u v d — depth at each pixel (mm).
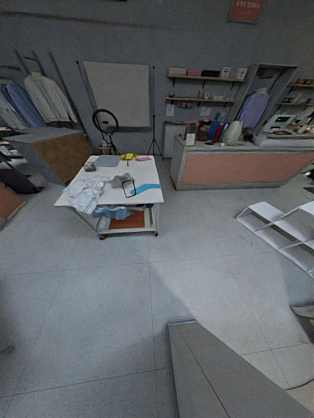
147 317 969
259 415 253
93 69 1869
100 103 2209
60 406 685
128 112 2363
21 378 746
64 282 1123
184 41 1887
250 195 2220
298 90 2525
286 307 1047
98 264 1249
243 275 1222
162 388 739
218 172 1952
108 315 969
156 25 1749
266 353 854
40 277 1145
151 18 1701
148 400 708
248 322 969
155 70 2110
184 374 394
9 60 1885
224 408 276
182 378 437
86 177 1054
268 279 1203
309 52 2100
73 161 2161
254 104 2445
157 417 672
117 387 736
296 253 1405
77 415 668
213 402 291
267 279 1203
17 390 717
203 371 397
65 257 1289
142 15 1676
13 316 946
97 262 1263
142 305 1022
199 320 967
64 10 1597
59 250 1342
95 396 711
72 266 1226
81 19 1659
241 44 1961
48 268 1205
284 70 2210
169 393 727
